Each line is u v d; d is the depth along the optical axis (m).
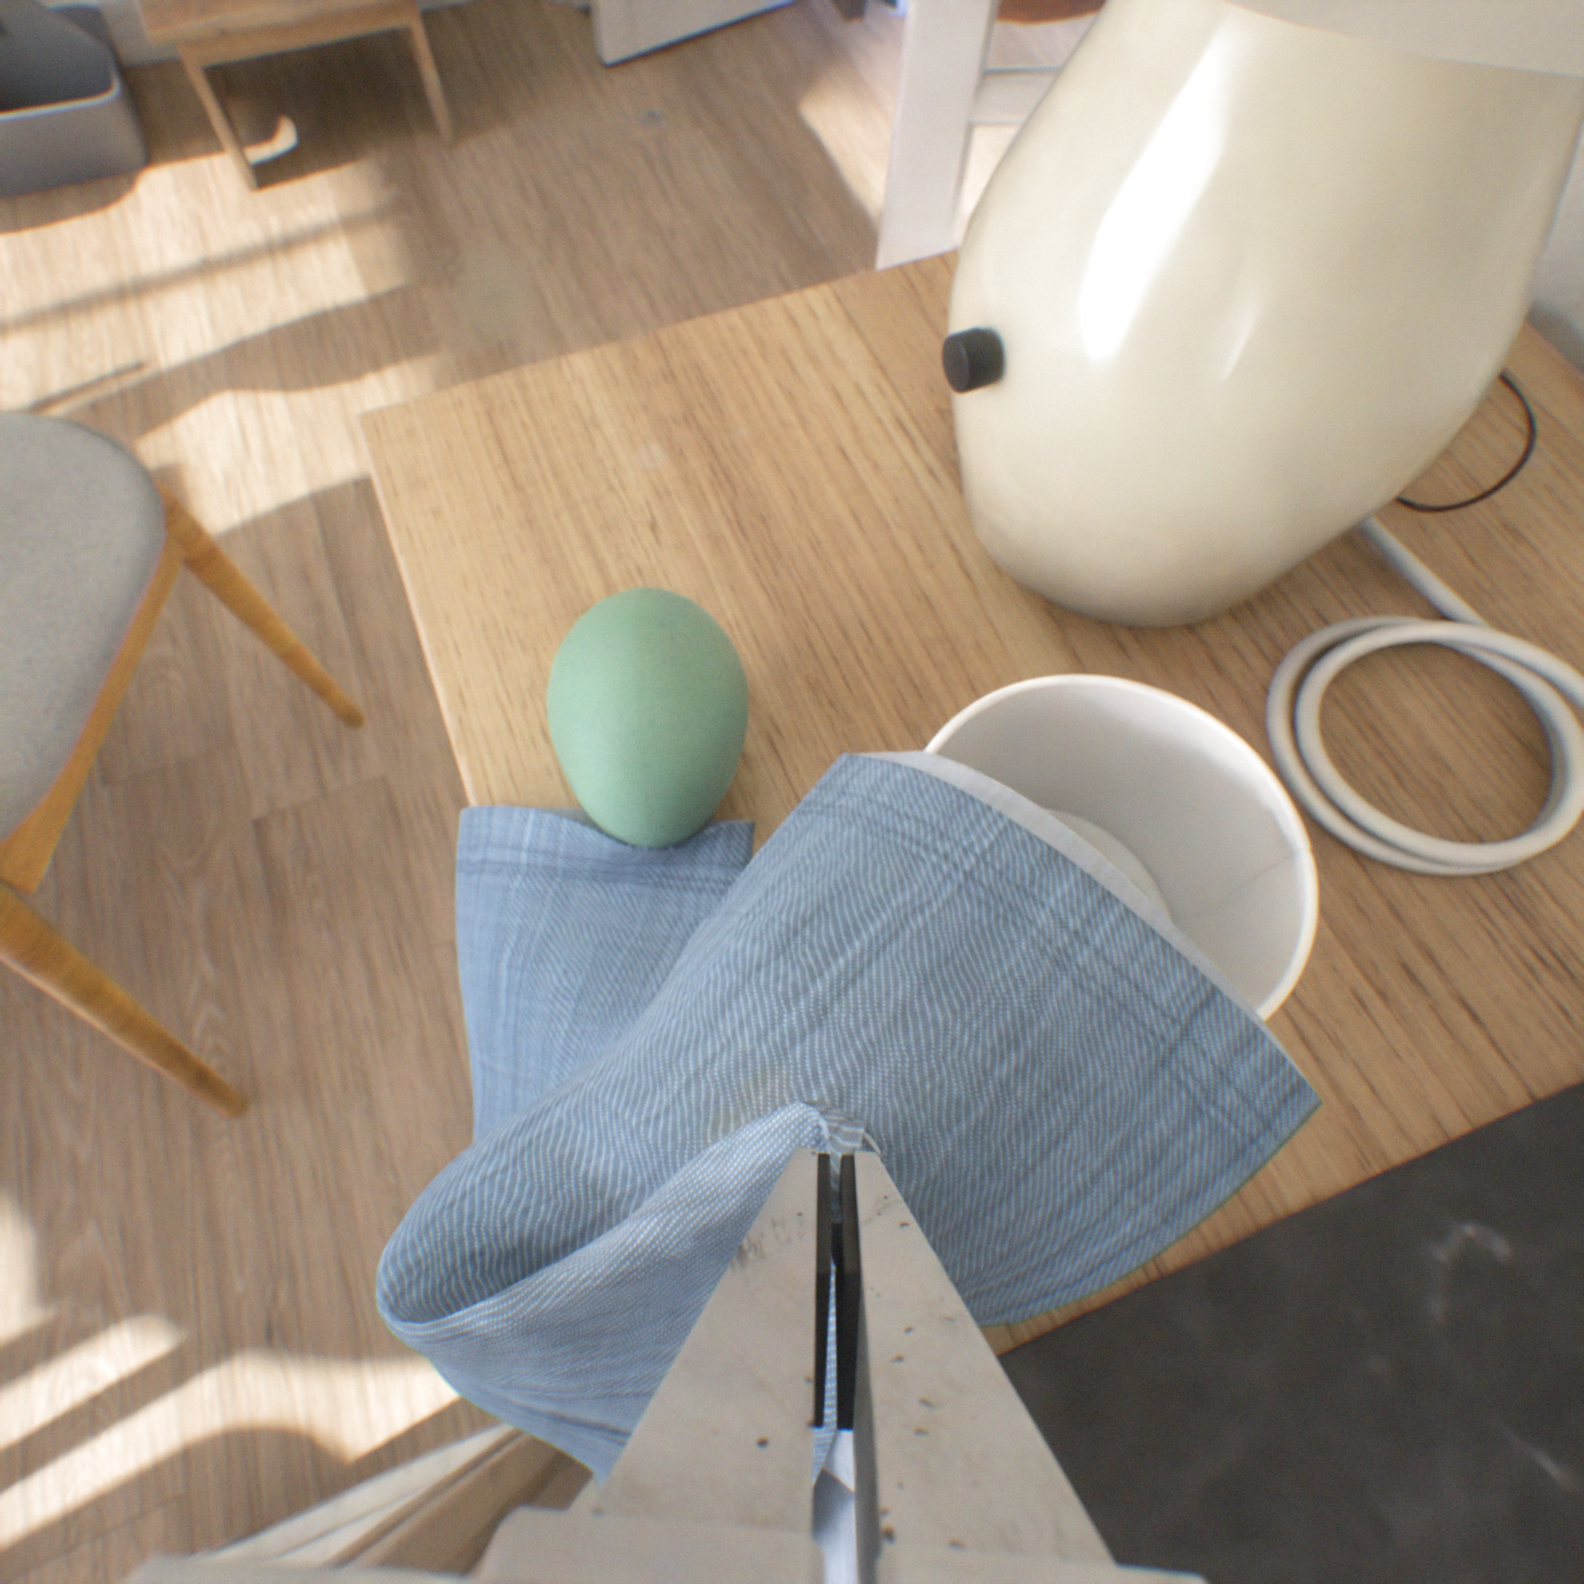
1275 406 0.243
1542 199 0.226
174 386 1.488
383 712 1.249
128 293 1.572
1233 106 0.213
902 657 0.345
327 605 1.319
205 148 1.725
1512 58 0.124
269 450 1.435
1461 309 0.233
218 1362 0.946
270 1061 1.065
